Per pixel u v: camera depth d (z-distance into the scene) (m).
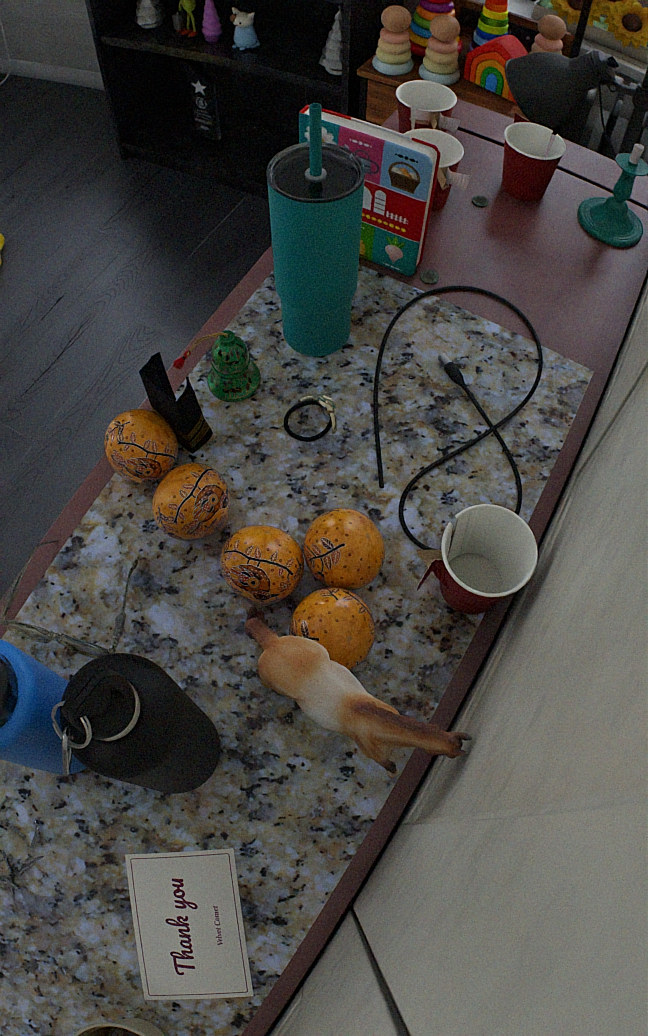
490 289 0.900
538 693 0.395
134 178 2.060
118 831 0.641
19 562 1.558
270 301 0.887
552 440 0.810
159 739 0.470
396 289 0.896
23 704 0.488
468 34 1.446
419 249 0.875
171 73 2.014
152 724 0.469
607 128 1.406
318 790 0.660
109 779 0.661
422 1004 0.214
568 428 0.817
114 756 0.461
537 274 0.913
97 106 2.244
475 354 0.856
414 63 1.376
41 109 2.258
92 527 0.766
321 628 0.647
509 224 0.951
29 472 1.648
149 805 0.652
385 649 0.715
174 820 0.647
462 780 0.491
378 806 0.654
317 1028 0.369
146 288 1.868
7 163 2.128
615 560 0.368
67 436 1.686
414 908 0.340
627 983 0.103
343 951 0.484
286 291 0.751
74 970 0.581
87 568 0.748
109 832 0.640
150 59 1.902
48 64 2.270
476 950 0.201
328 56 1.479
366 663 0.710
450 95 0.948
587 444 0.774
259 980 0.584
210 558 0.753
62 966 0.582
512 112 1.305
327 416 0.820
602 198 0.972
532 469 0.795
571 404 0.830
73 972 0.580
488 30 1.287
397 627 0.724
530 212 0.963
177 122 2.068
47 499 1.620
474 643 0.718
